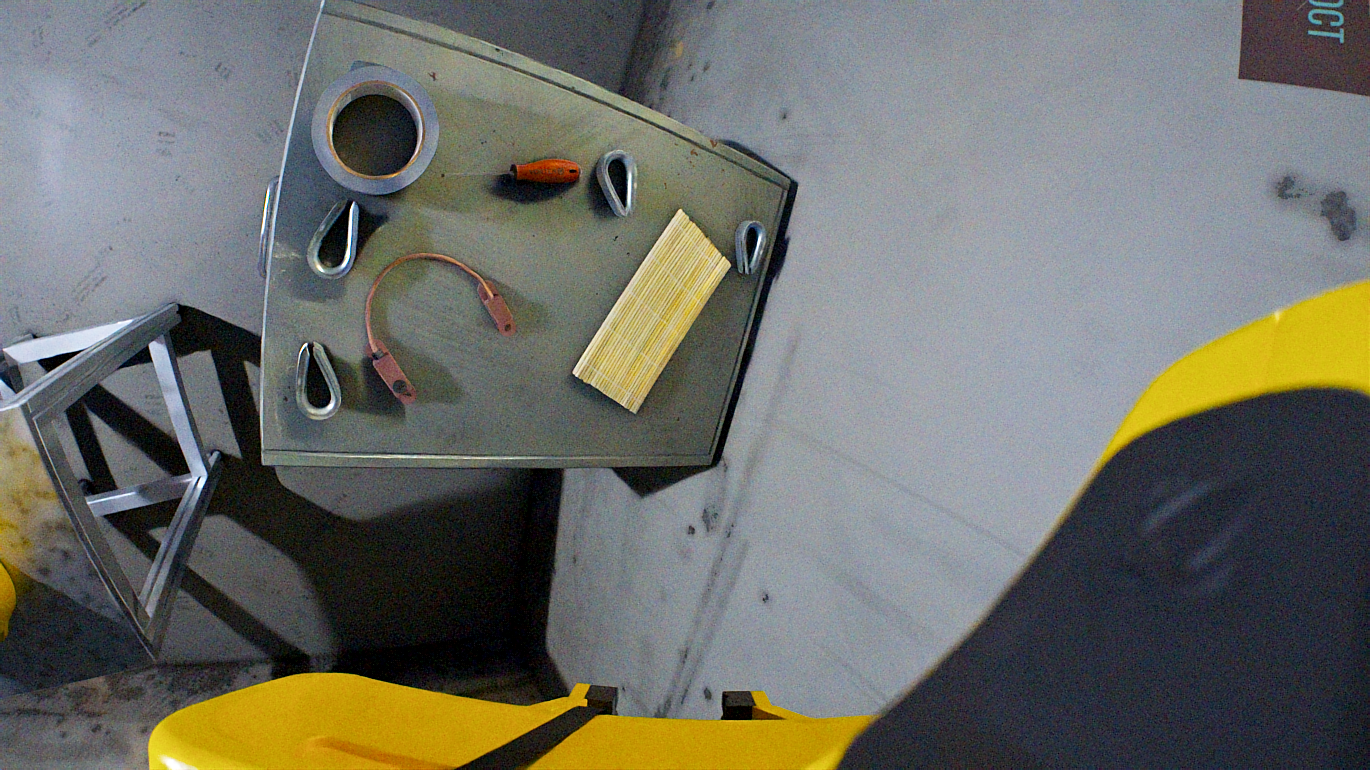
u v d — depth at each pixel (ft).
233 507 3.129
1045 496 1.375
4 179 1.513
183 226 2.386
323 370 1.358
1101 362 1.254
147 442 2.601
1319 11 0.594
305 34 2.405
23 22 1.251
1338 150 0.647
